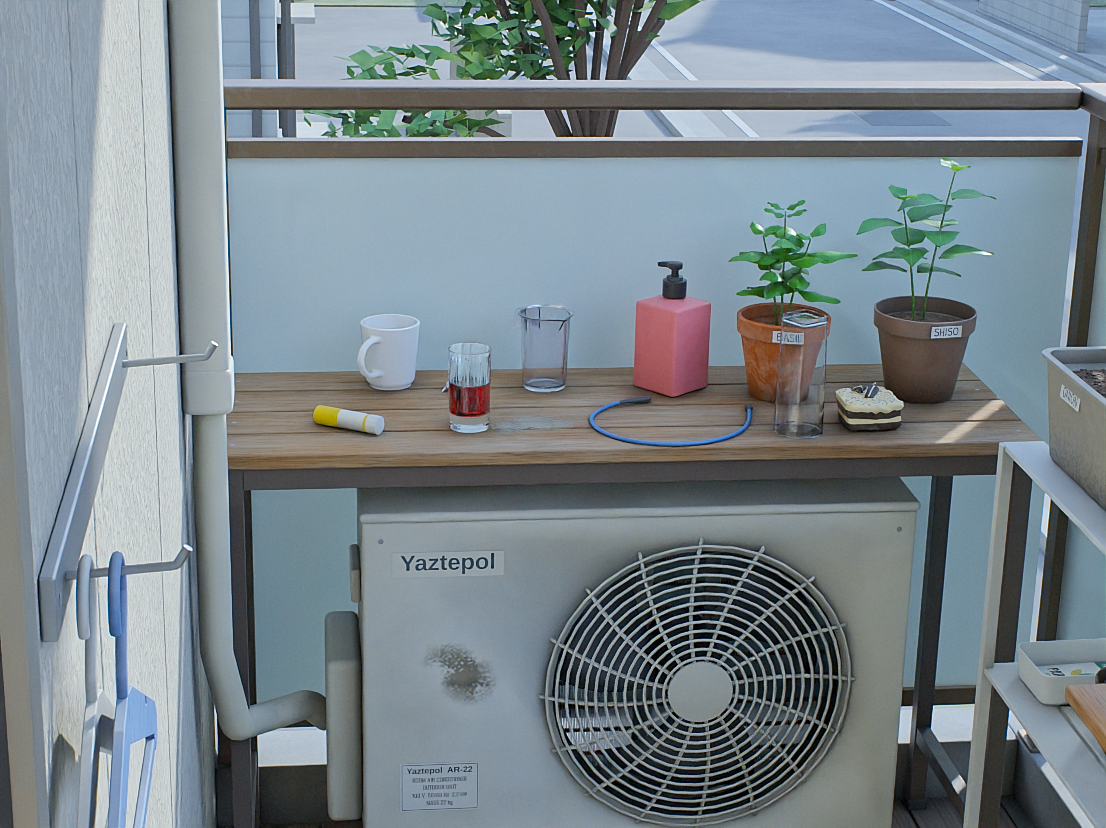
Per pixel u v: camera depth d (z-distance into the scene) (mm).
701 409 2882
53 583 1169
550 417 2834
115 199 1690
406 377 2929
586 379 3000
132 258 1846
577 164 2999
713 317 3097
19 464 852
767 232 2877
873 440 2773
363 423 2743
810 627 2981
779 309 2977
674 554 2838
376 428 2739
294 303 3014
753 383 2924
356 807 2960
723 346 3113
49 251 1250
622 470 2736
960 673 3337
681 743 3019
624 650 2951
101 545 1530
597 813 2951
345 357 3049
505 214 3010
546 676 2874
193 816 2624
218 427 2553
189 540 2638
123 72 1785
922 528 3247
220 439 2561
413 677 2850
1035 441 2660
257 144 2925
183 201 2441
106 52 1634
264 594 3152
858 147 3030
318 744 3285
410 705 2863
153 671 2008
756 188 3041
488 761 2905
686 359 2924
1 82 819
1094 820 2365
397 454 2685
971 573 3282
